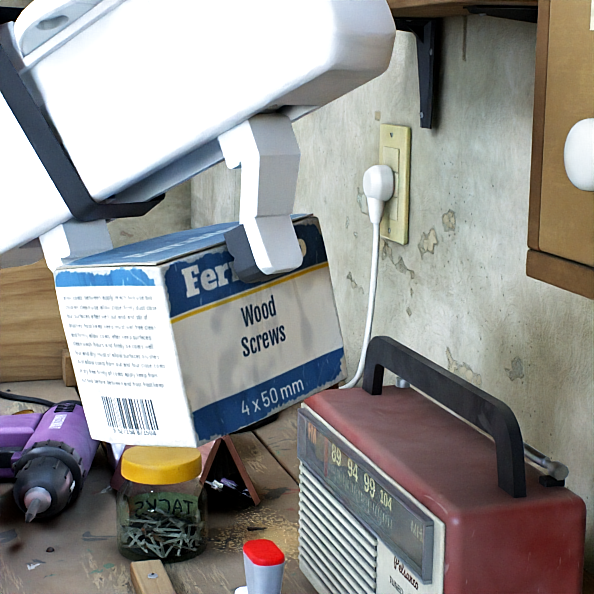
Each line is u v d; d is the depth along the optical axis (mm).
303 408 845
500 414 659
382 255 1325
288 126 403
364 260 1382
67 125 429
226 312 402
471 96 1091
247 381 411
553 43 566
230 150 394
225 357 402
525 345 1012
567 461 953
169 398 392
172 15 397
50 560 913
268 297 418
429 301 1205
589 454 920
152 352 390
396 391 854
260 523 990
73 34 424
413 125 1225
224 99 384
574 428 940
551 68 569
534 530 642
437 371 735
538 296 987
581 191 548
